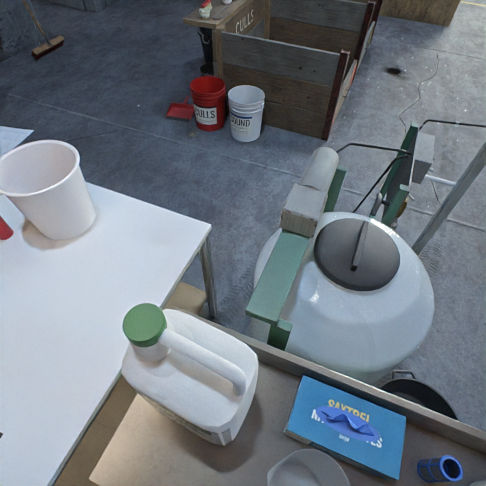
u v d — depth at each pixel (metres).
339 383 0.747
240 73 2.761
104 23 4.448
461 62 3.954
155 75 3.584
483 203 2.494
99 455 1.269
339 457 0.704
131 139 2.882
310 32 3.388
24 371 0.920
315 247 0.932
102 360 0.945
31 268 1.129
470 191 2.572
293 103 2.777
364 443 0.684
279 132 2.983
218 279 2.036
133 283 1.103
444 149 2.893
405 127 3.082
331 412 0.723
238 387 0.506
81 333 0.993
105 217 1.278
